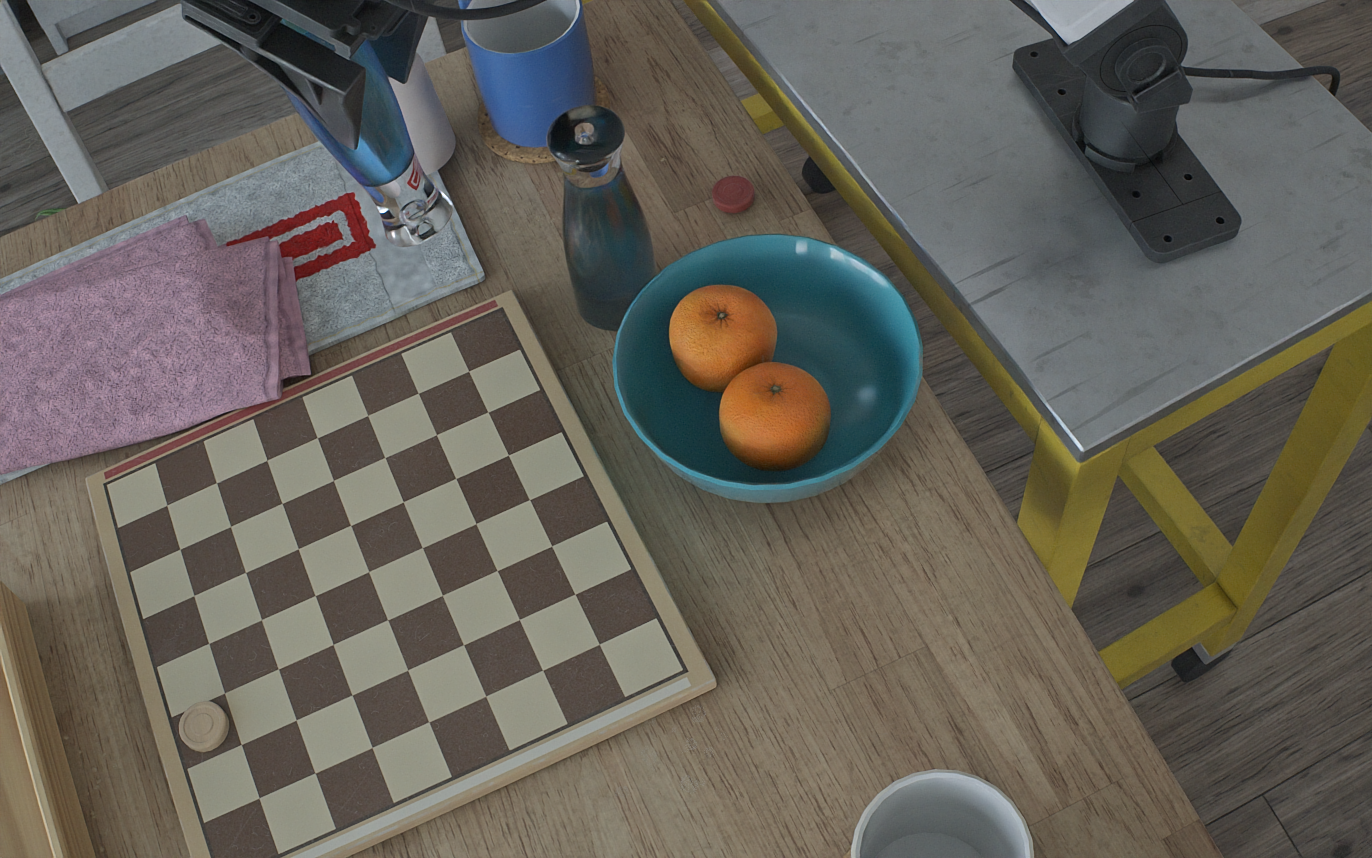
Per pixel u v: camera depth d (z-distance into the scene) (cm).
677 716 76.8
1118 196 89.9
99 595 83.3
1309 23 203.5
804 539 81.9
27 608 83.2
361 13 69.0
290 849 73.1
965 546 80.8
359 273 94.3
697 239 94.0
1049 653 77.0
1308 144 92.5
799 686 77.2
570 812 74.4
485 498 83.6
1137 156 90.1
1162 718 149.8
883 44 100.0
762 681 77.5
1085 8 78.2
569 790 75.0
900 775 74.1
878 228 95.9
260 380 87.9
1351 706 148.3
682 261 85.2
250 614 80.7
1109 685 75.7
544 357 88.6
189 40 124.6
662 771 75.2
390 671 78.2
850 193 97.8
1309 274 86.8
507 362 88.6
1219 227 88.0
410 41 76.3
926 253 89.9
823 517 82.5
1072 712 75.1
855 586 80.1
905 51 99.4
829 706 76.4
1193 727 148.9
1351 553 157.9
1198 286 86.9
